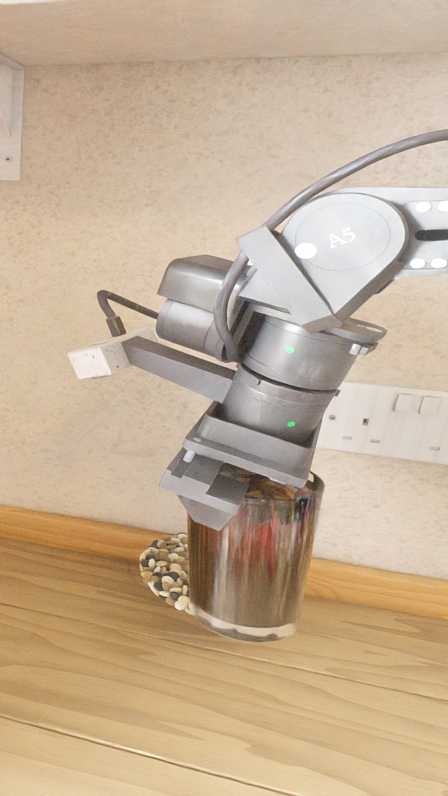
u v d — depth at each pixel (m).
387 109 0.500
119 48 0.486
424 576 0.614
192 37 0.446
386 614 0.609
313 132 0.520
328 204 0.320
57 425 0.680
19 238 0.624
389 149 0.309
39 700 0.499
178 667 0.536
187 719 0.484
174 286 0.401
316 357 0.360
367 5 0.360
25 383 0.675
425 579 0.605
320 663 0.544
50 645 0.558
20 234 0.623
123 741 0.463
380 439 0.575
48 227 0.612
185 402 0.628
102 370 0.415
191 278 0.392
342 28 0.412
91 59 0.531
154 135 0.557
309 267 0.333
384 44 0.455
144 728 0.475
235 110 0.532
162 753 0.454
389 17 0.384
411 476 0.586
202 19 0.398
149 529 0.688
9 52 0.510
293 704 0.500
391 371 0.562
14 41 0.470
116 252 0.600
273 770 0.443
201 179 0.557
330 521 0.624
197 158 0.553
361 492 0.605
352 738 0.470
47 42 0.471
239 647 0.561
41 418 0.683
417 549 0.607
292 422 0.379
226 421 0.402
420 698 0.509
